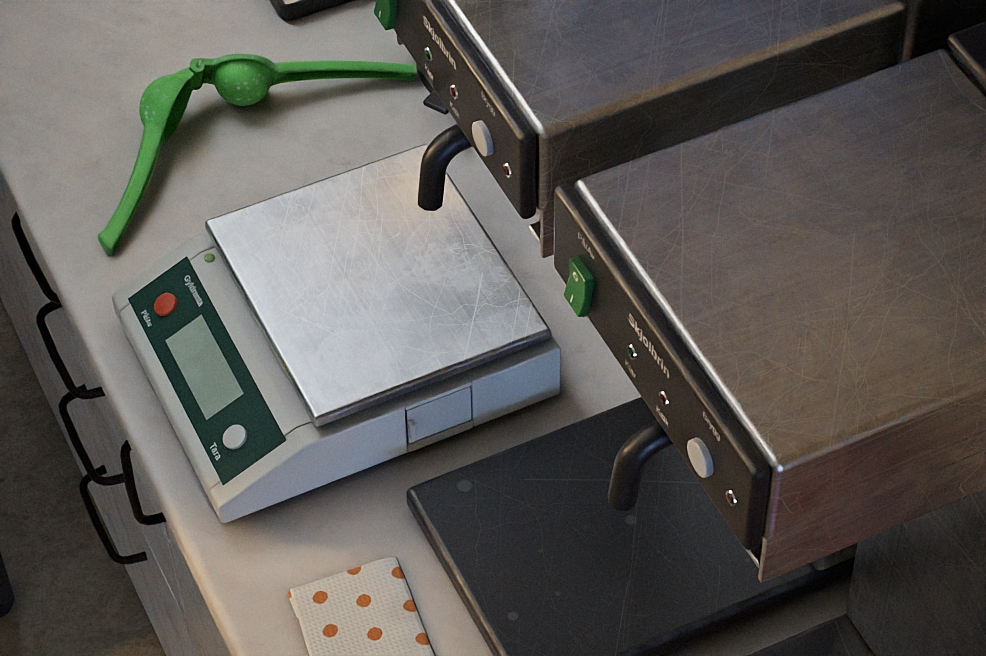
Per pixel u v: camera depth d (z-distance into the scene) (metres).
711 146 1.226
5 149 2.072
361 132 2.079
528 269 1.971
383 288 1.841
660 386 1.166
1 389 3.050
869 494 1.150
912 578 1.573
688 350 1.143
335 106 2.100
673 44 1.276
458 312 1.824
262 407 1.800
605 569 1.740
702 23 1.287
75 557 2.878
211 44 2.155
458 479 1.795
